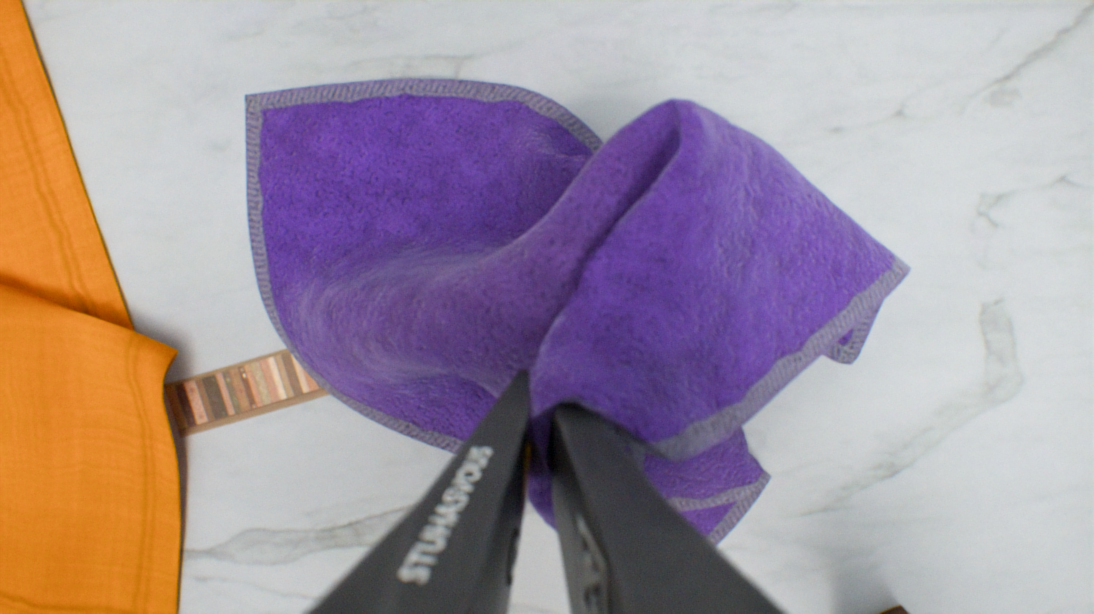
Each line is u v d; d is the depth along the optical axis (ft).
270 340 0.533
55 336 0.509
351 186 0.519
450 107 0.518
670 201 0.346
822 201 0.453
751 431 0.520
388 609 0.196
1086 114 0.507
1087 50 0.506
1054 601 0.514
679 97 0.518
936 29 0.510
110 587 0.536
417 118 0.519
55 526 0.528
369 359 0.448
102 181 0.536
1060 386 0.511
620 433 0.400
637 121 0.372
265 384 0.533
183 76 0.533
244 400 0.534
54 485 0.525
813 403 0.518
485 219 0.516
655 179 0.382
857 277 0.446
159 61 0.533
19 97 0.530
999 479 0.514
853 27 0.512
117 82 0.535
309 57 0.528
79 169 0.537
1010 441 0.513
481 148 0.517
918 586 0.518
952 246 0.512
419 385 0.501
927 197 0.512
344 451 0.533
